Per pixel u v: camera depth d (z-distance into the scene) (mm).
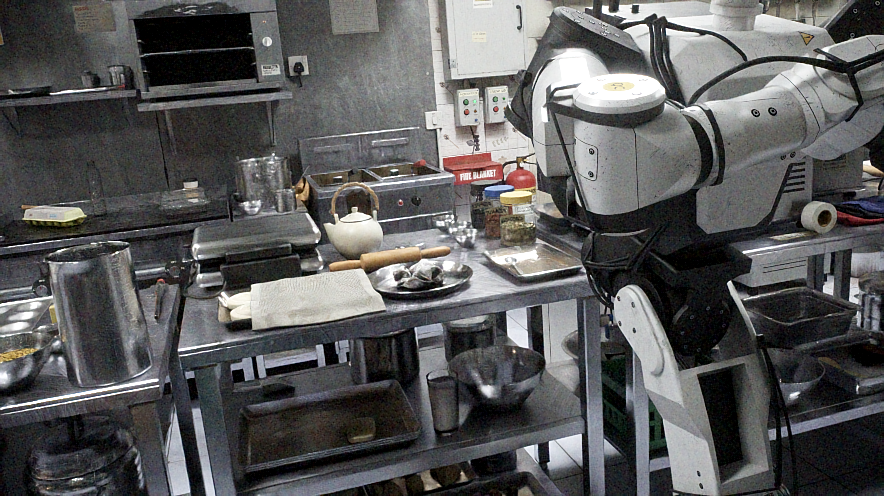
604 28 871
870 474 2226
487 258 1711
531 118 790
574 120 637
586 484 1724
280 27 3436
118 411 1914
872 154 712
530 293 1529
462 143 3822
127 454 1477
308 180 3272
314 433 1685
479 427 1680
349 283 1570
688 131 612
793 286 3950
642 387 1688
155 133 3371
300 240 1721
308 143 3425
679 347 1078
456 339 1997
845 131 706
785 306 2534
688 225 958
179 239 2826
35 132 3224
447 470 2070
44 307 1795
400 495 2010
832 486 2182
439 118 3736
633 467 1740
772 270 3779
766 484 1046
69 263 1254
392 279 1663
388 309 1467
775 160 930
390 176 3562
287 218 1858
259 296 1531
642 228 643
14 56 3140
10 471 1651
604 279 1220
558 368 2296
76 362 1311
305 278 1575
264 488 1503
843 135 710
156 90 2975
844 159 2095
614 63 849
